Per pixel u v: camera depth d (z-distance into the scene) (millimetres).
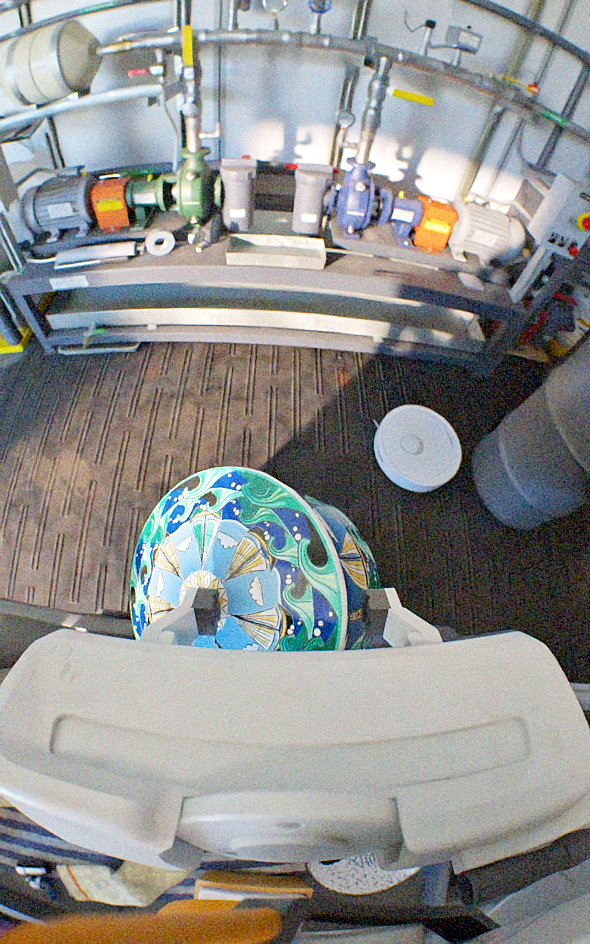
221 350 1517
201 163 948
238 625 162
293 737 83
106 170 1116
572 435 854
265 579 162
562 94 698
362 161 944
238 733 84
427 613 1145
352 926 204
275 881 224
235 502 183
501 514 1286
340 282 1174
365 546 209
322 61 816
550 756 63
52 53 416
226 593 169
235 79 890
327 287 1198
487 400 1556
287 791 58
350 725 86
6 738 63
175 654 111
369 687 99
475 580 1204
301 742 82
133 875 209
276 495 173
